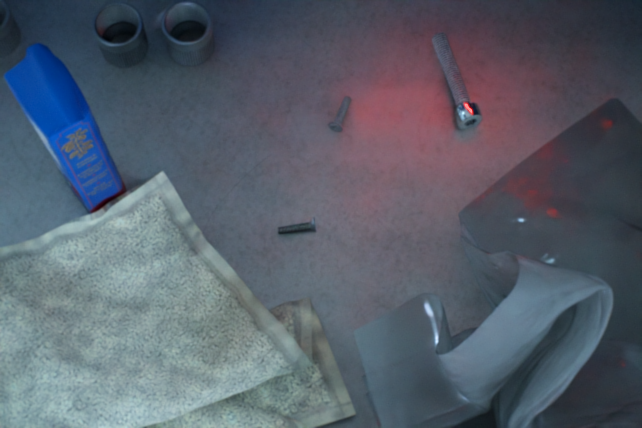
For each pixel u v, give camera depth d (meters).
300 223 0.538
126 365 0.494
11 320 0.498
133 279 0.525
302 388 0.511
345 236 0.541
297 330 0.514
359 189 0.549
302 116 0.561
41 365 0.485
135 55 0.561
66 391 0.478
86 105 0.443
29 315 0.501
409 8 0.583
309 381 0.512
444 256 0.538
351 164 0.553
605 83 0.569
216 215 0.543
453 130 0.560
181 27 0.571
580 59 0.574
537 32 0.579
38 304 0.508
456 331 0.526
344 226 0.542
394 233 0.541
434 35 0.571
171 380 0.490
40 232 0.539
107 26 0.567
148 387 0.485
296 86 0.567
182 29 0.571
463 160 0.555
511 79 0.570
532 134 0.560
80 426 0.472
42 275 0.520
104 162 0.487
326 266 0.535
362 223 0.543
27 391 0.483
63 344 0.496
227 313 0.504
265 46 0.574
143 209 0.532
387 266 0.536
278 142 0.557
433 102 0.565
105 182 0.504
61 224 0.541
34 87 0.440
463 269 0.536
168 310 0.508
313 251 0.538
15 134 0.556
